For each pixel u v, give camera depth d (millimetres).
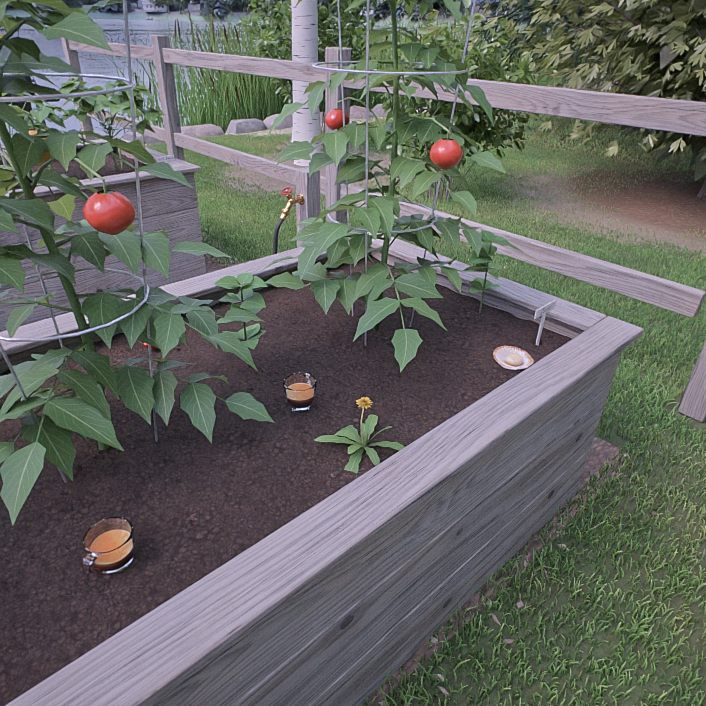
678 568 1347
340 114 1271
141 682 586
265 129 6718
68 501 889
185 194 2647
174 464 972
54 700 569
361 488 836
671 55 3546
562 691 1120
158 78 3816
